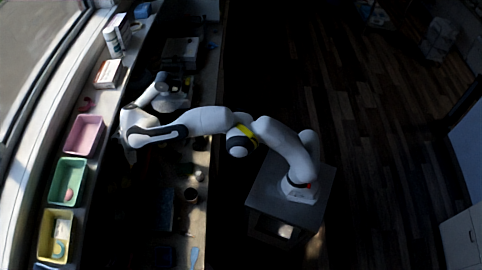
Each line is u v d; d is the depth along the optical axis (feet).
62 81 3.104
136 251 3.644
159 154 4.642
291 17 12.893
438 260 6.402
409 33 13.484
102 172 4.305
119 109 5.028
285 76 10.257
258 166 7.993
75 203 2.479
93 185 2.827
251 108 9.231
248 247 6.622
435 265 6.317
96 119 3.208
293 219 4.361
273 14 12.937
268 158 4.998
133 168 4.443
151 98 3.479
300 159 3.498
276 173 4.833
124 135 3.349
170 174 4.440
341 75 10.567
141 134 3.030
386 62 11.451
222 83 8.386
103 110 3.419
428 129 9.311
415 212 7.331
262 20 12.515
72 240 2.322
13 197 2.102
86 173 2.801
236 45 11.198
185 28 5.922
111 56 4.088
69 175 2.806
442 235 6.784
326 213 7.264
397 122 9.368
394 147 8.699
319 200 4.578
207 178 4.452
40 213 2.483
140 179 4.132
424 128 9.321
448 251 6.126
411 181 7.960
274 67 10.514
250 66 10.457
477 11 10.928
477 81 6.963
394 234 6.927
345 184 7.808
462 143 7.925
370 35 12.677
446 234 6.371
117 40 3.725
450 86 11.090
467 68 12.381
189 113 3.176
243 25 12.150
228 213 7.118
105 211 3.944
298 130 8.831
